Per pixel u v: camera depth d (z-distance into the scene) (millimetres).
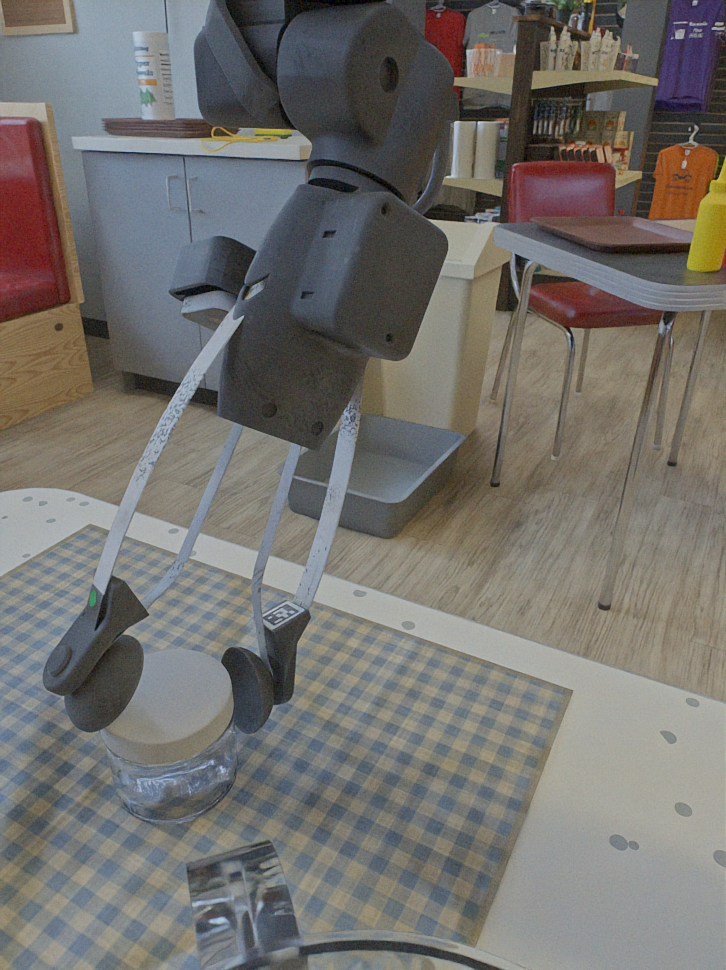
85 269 3389
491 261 2170
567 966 256
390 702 369
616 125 4230
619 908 275
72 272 2613
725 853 296
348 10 255
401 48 267
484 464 2320
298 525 1973
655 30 4737
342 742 345
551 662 398
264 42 275
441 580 1751
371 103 264
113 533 277
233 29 275
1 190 2528
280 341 277
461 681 383
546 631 1585
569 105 3870
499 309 4060
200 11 2589
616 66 3908
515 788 323
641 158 5113
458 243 2138
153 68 2454
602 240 1644
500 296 4026
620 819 310
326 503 339
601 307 2192
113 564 271
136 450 2387
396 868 288
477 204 6847
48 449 2388
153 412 2681
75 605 437
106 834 300
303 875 285
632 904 277
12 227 2579
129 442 2443
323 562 334
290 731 351
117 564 476
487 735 350
